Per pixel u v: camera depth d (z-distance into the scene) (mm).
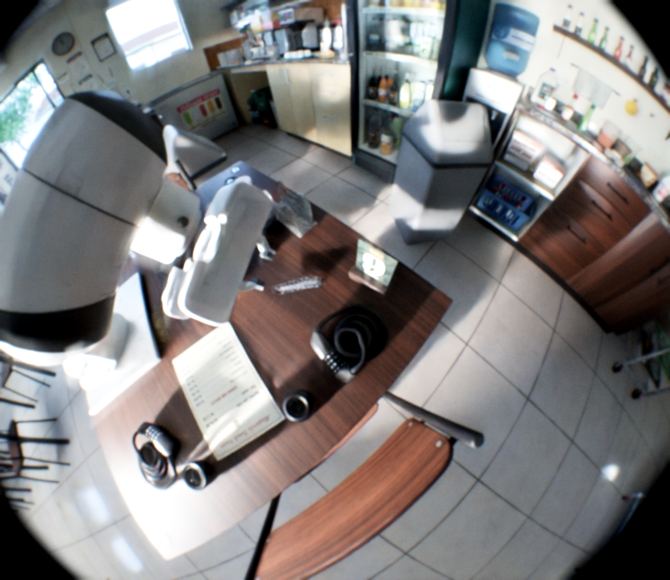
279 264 435
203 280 232
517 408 758
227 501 218
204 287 236
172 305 215
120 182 81
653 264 356
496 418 760
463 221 1393
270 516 295
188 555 449
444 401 855
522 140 884
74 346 72
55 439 595
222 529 188
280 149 2102
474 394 845
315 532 193
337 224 476
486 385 855
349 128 1500
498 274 1155
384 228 1410
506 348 928
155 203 158
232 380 323
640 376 515
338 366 302
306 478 738
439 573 360
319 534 185
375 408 523
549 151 881
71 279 69
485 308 1060
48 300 58
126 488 204
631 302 540
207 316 240
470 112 681
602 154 429
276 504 344
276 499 362
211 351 351
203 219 535
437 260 1250
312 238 461
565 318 932
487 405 804
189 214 188
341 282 402
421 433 270
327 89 1339
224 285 256
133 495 198
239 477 241
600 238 633
